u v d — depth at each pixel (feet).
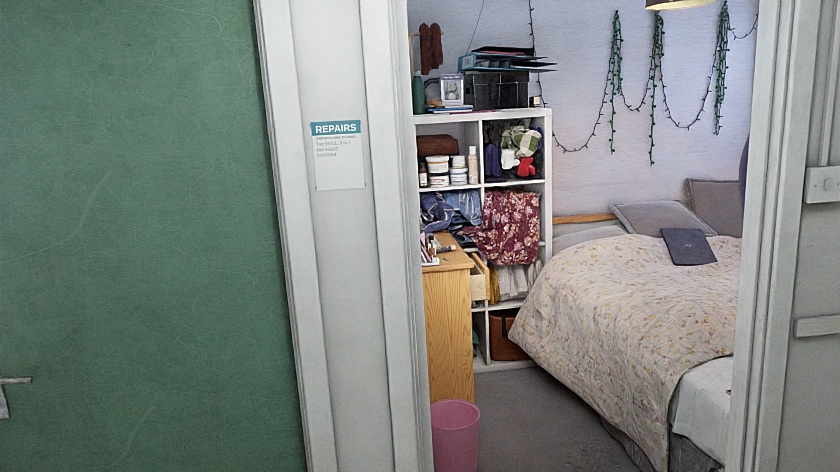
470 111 9.806
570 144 11.477
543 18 10.869
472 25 10.738
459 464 7.705
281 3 3.805
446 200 10.297
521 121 10.717
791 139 4.469
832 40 4.363
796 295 4.847
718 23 11.303
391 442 4.684
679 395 6.576
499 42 10.867
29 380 4.221
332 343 4.432
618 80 11.223
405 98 4.419
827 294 4.882
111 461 4.643
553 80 11.152
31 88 3.969
